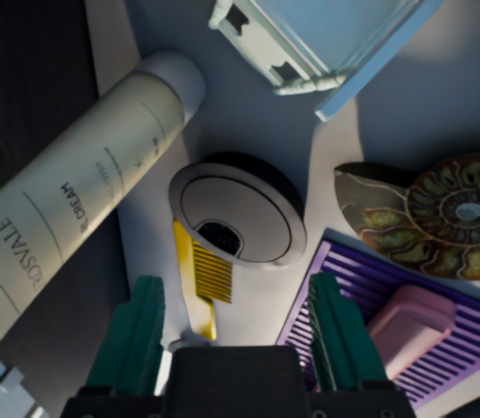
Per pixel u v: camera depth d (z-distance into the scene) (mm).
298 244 266
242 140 256
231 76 227
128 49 242
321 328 164
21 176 158
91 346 449
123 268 447
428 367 338
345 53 143
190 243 348
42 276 179
